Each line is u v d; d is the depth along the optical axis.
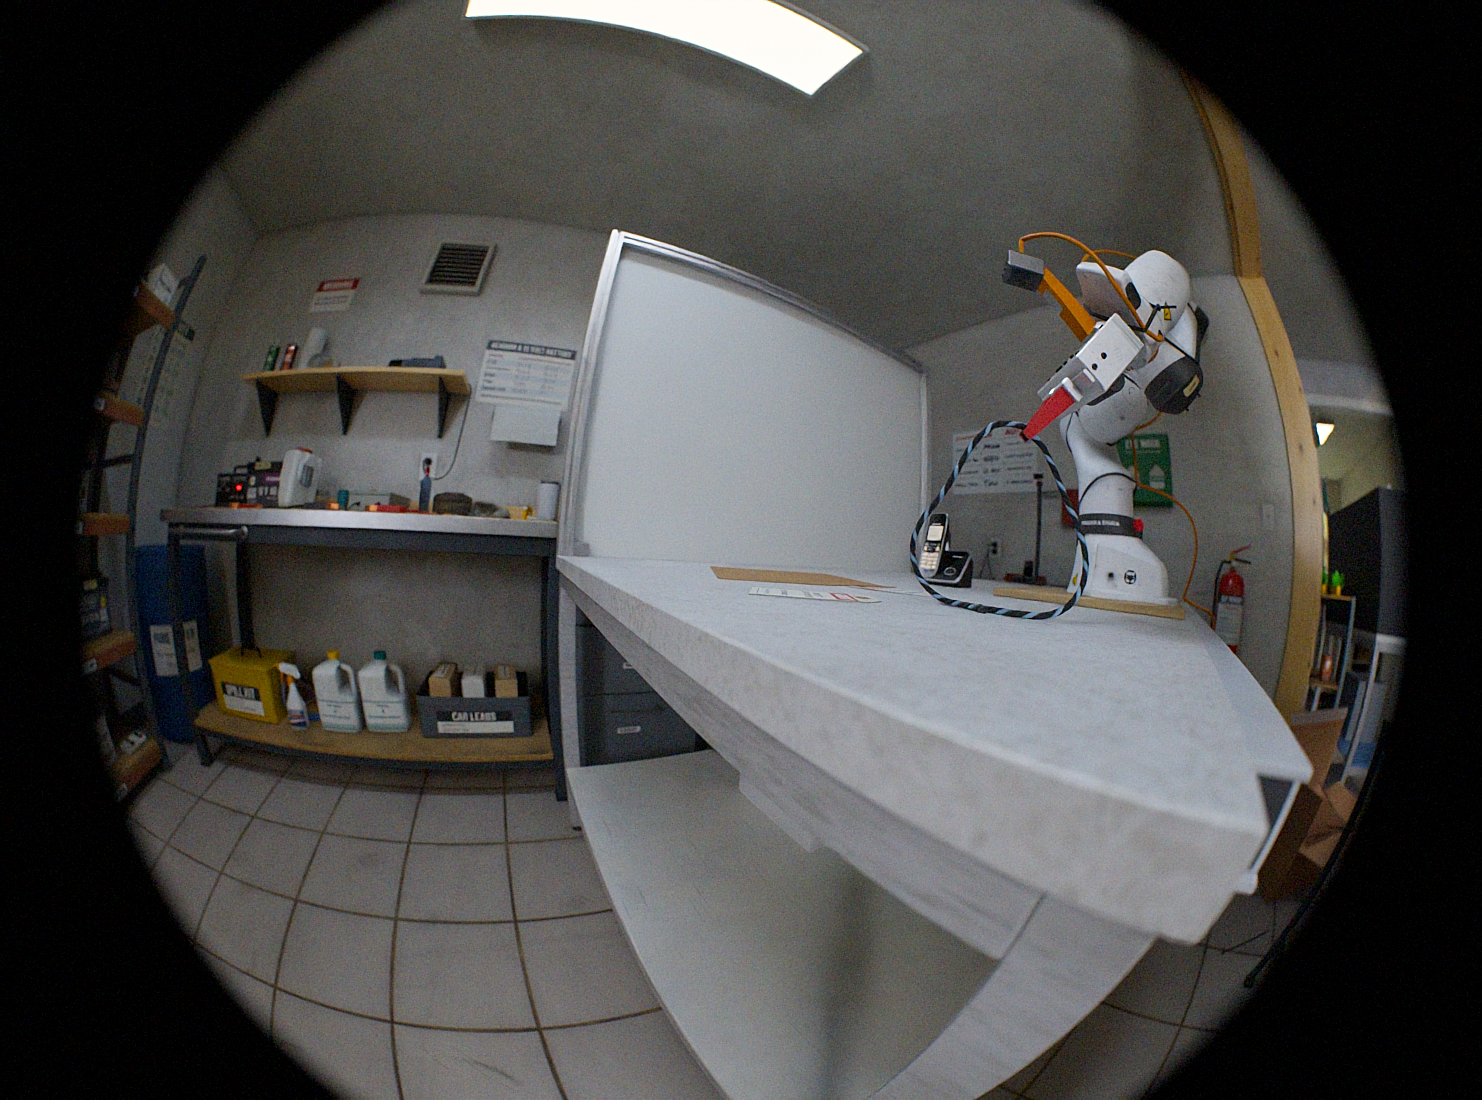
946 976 0.354
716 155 1.068
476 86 0.460
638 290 1.017
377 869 0.546
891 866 0.110
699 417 1.157
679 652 0.245
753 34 0.444
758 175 1.180
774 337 1.270
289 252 0.652
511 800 1.054
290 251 0.654
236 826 0.304
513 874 0.738
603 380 1.002
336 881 0.426
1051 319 1.608
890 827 0.114
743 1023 0.309
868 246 1.577
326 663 0.826
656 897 0.564
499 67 0.413
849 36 0.418
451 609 1.417
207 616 0.610
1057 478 0.317
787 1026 0.303
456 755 0.958
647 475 1.093
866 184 1.152
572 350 1.575
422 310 1.191
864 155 0.987
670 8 0.319
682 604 0.298
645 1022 0.404
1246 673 0.101
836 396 1.426
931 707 0.110
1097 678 0.128
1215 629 0.880
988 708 0.107
